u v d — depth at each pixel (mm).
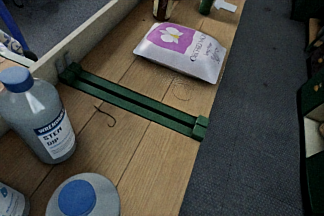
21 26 2889
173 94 611
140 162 475
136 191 437
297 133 2524
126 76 624
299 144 2432
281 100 2817
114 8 713
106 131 508
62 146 402
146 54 644
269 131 2477
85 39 624
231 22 900
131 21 792
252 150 2287
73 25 3079
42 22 3011
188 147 516
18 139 464
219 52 688
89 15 3283
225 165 2134
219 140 2298
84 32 605
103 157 469
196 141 529
